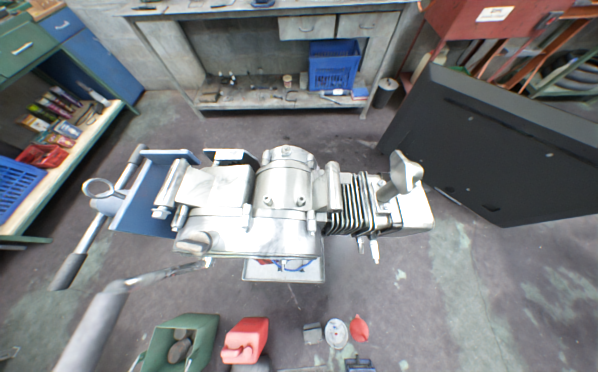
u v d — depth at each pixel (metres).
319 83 1.704
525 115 0.712
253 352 0.724
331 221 0.244
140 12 1.018
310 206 0.241
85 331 0.092
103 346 0.097
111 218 1.315
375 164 1.445
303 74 1.708
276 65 1.795
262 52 1.688
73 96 1.711
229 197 0.240
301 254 0.208
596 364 0.817
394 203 0.241
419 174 0.164
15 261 1.187
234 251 0.200
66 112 1.569
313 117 1.760
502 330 0.896
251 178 0.270
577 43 1.548
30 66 1.146
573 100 1.695
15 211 1.148
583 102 1.671
